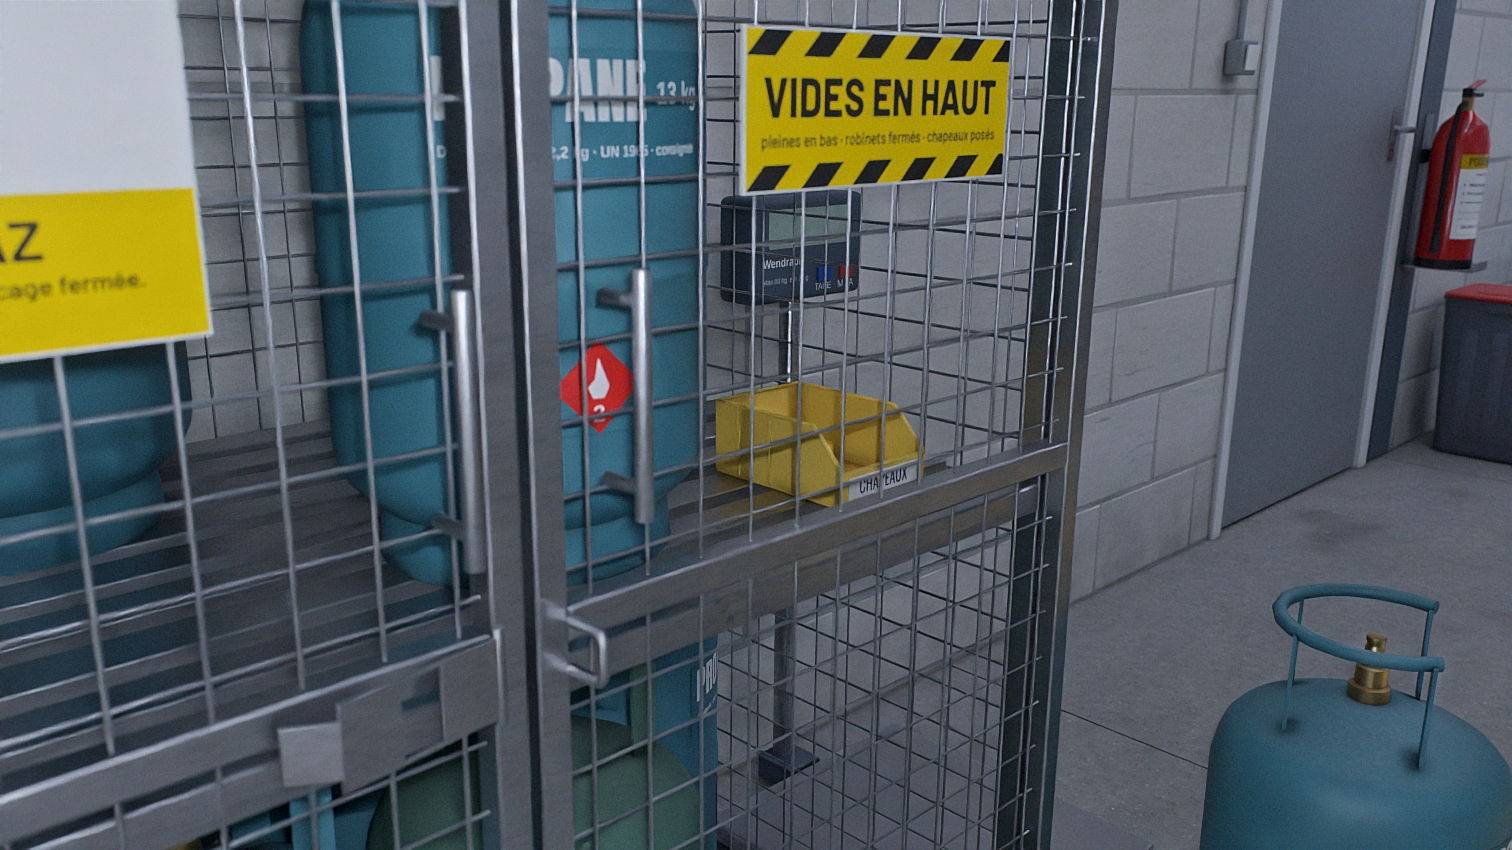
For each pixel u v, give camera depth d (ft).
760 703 7.253
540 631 2.680
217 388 4.726
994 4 7.493
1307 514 11.631
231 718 2.243
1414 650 8.853
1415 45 11.985
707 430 4.725
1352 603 9.640
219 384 4.728
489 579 2.567
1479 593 9.867
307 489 4.001
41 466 3.190
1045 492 4.061
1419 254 12.626
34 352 1.893
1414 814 4.209
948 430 8.017
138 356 3.361
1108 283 9.018
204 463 4.259
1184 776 7.197
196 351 4.647
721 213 6.090
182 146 1.980
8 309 1.859
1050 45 3.833
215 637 2.945
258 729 2.274
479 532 2.346
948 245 7.637
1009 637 4.343
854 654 7.786
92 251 1.921
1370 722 4.473
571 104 2.843
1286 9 10.067
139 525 3.563
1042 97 3.636
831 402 4.321
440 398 2.982
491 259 2.418
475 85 2.323
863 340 7.262
